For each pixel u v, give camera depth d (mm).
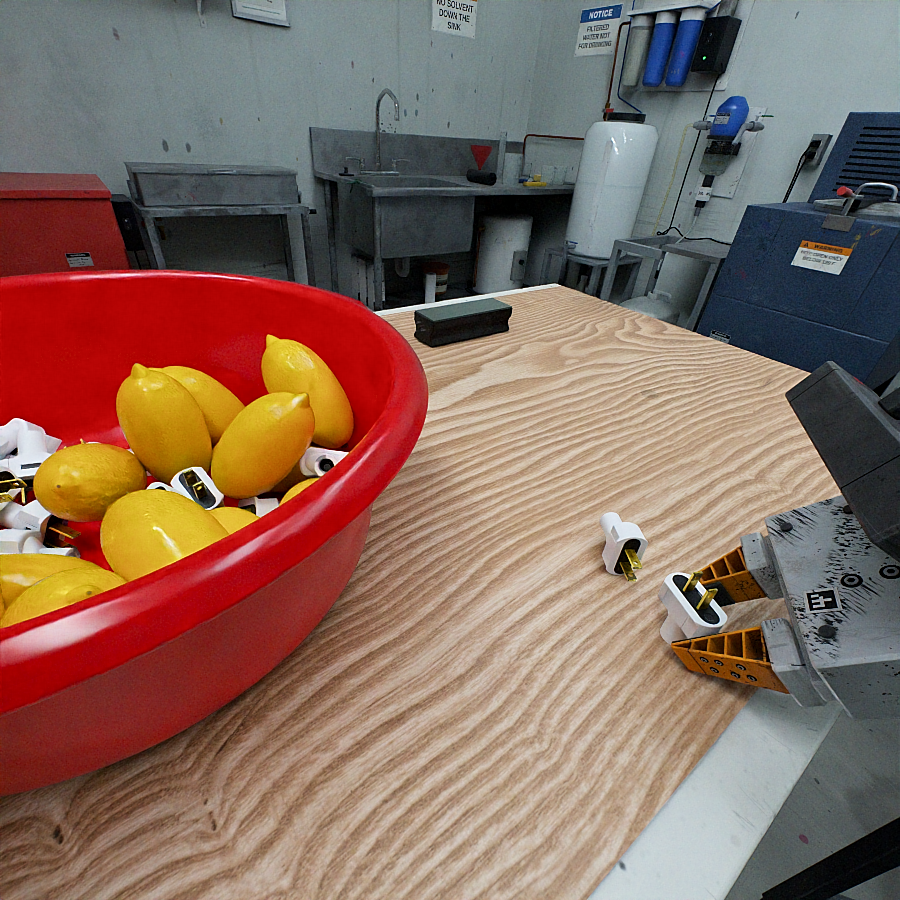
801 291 1631
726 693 264
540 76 2871
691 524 380
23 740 161
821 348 1633
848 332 1562
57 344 376
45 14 1682
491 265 2973
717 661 246
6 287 346
